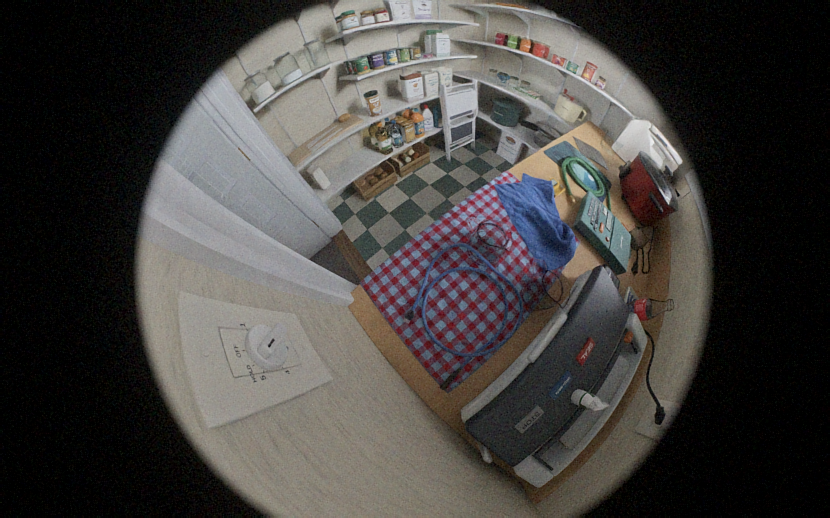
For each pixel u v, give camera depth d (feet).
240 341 0.231
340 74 2.044
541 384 0.629
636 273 0.930
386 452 0.352
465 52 2.688
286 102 1.849
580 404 0.495
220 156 1.098
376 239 4.557
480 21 1.463
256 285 0.410
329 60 1.592
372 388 0.618
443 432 0.727
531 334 0.961
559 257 1.042
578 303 0.739
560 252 1.042
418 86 2.672
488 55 2.547
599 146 1.497
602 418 0.482
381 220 4.706
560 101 2.082
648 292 0.856
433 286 1.084
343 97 2.619
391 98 3.201
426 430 0.634
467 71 3.323
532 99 2.629
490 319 1.007
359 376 0.613
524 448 0.530
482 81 2.949
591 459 0.378
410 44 2.017
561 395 0.595
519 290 1.038
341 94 2.519
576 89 1.782
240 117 0.982
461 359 0.957
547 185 1.195
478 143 5.445
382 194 4.963
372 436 0.378
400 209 4.761
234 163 1.380
